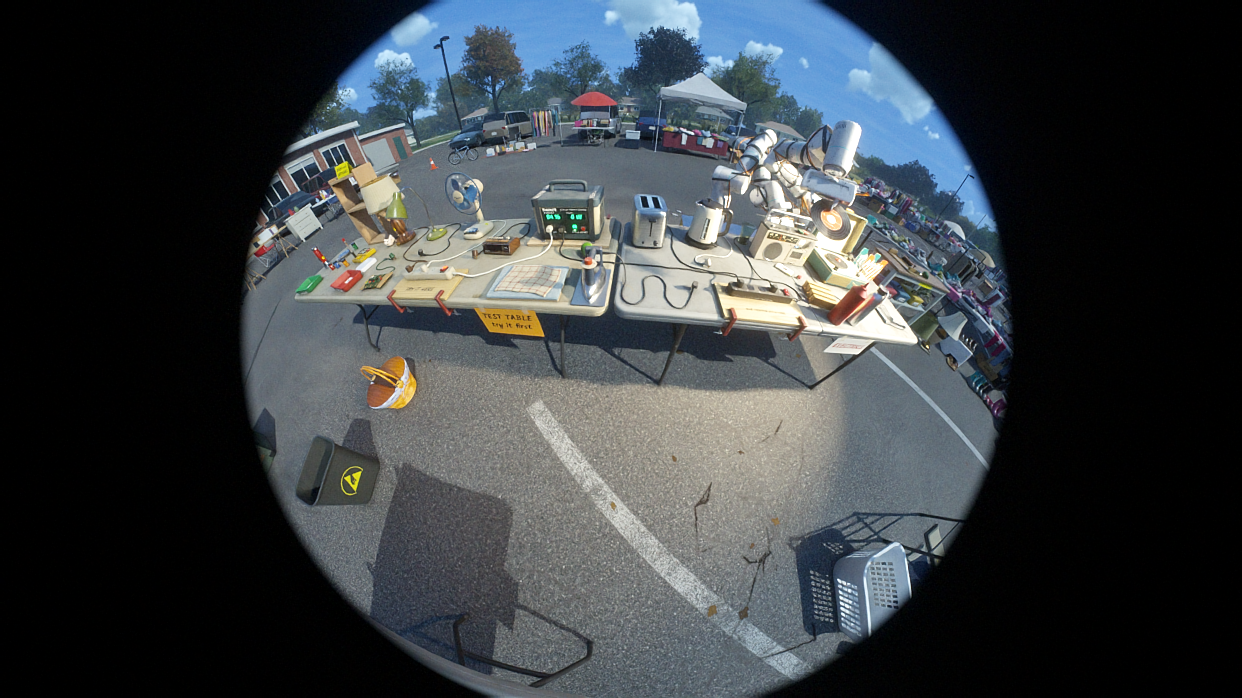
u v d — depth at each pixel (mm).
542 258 955
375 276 811
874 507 854
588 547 839
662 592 717
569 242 1019
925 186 20263
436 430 1102
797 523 879
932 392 1360
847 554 720
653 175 4527
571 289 830
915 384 1427
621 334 1639
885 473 976
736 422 1261
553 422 1219
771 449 1152
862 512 852
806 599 616
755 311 792
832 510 894
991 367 1420
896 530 727
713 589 715
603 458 1116
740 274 962
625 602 686
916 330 1927
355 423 1014
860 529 792
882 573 535
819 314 837
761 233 978
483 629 523
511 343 1537
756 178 1125
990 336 2232
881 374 1499
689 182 4375
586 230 982
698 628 599
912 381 1449
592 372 1436
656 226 936
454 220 2898
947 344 1688
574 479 1038
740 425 1249
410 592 541
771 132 936
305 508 572
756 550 817
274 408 859
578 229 979
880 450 1082
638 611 660
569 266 921
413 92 13204
